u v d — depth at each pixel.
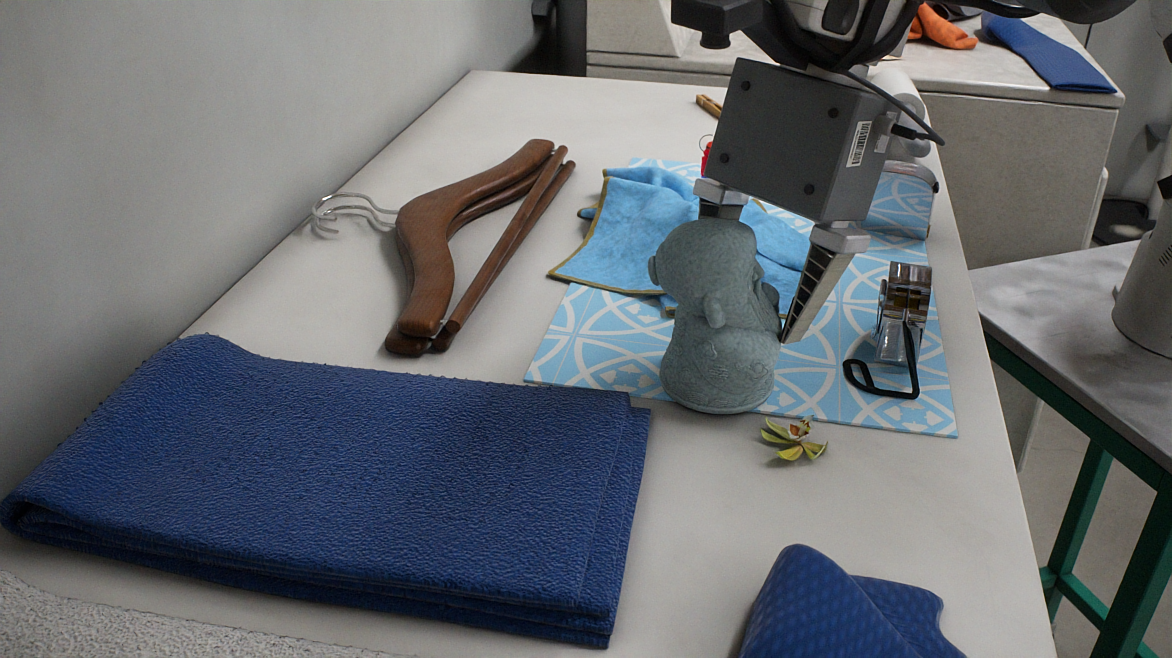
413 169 1.032
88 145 0.622
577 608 0.489
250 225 0.835
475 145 1.093
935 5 1.602
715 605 0.510
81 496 0.540
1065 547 1.444
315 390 0.643
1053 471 2.000
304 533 0.524
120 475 0.562
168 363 0.644
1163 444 0.840
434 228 0.842
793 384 0.683
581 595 0.495
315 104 0.923
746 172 0.633
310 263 0.847
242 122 0.802
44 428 0.612
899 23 0.571
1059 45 1.384
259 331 0.749
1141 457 0.859
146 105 0.676
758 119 0.623
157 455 0.583
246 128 0.809
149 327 0.711
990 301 1.062
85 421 0.593
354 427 0.611
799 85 0.602
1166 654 1.578
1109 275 1.116
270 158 0.854
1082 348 0.978
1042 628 0.492
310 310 0.777
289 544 0.517
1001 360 1.021
